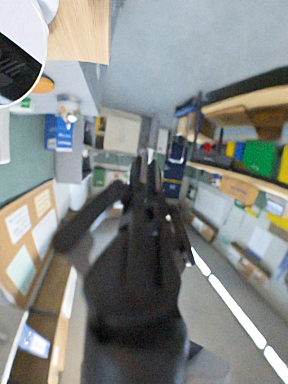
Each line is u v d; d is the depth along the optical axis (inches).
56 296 21.40
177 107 57.60
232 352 21.30
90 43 3.91
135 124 88.01
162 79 37.53
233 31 9.32
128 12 12.23
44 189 28.20
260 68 12.65
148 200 3.98
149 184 4.15
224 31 10.54
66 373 13.44
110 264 1.99
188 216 141.61
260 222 57.54
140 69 33.62
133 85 45.53
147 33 17.91
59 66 5.47
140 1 9.61
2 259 9.67
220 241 96.76
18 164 15.82
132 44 22.11
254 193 22.71
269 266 43.43
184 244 3.45
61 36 2.85
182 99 48.86
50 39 2.72
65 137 22.39
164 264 2.38
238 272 69.45
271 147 40.21
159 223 3.00
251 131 45.60
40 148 24.26
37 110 13.40
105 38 3.73
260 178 18.18
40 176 25.94
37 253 22.44
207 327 36.82
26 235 18.48
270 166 42.14
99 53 4.82
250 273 52.90
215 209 108.19
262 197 57.38
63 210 45.77
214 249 101.92
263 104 17.34
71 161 37.32
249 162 57.98
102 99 62.69
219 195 103.78
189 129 51.93
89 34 3.28
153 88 45.69
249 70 15.72
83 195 85.82
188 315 44.78
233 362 17.07
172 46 20.68
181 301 53.17
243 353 18.36
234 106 26.79
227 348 23.99
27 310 12.84
